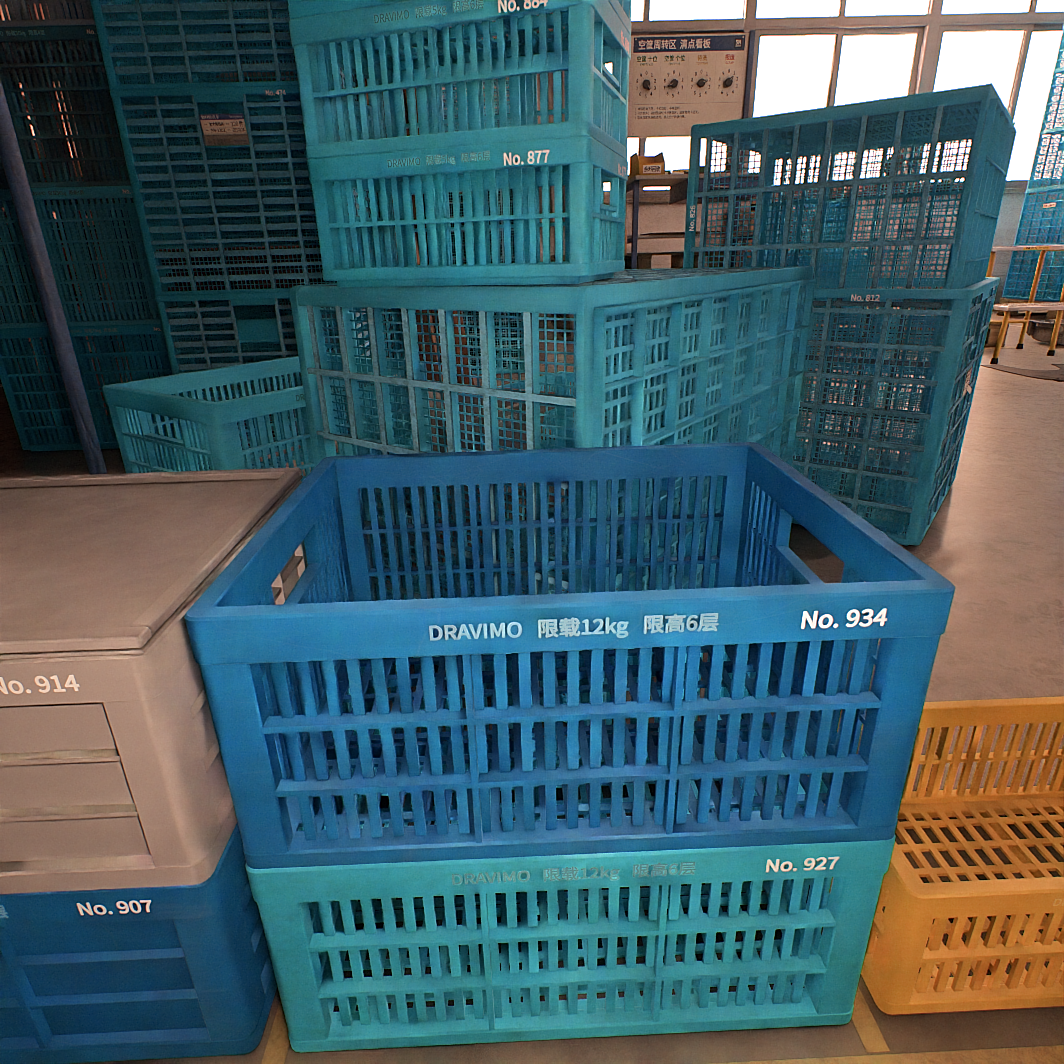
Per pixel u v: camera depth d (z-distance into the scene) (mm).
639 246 5763
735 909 441
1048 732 630
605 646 352
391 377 787
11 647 341
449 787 386
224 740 368
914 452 1192
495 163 635
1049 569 1146
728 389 909
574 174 618
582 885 416
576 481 671
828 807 410
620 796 402
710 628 350
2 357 1956
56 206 1824
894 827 409
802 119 1144
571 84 593
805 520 499
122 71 1511
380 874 407
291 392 949
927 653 361
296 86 1529
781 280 1005
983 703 619
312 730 368
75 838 401
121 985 450
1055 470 1642
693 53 3959
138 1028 467
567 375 655
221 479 607
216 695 357
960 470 1661
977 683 854
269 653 347
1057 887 441
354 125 670
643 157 3952
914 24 5324
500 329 687
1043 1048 465
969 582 1110
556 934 435
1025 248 3124
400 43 714
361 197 694
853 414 1233
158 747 369
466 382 2653
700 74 4000
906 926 451
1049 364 3063
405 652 350
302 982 442
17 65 1695
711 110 4071
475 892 415
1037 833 635
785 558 539
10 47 1818
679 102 4050
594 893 431
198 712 407
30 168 1785
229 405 876
